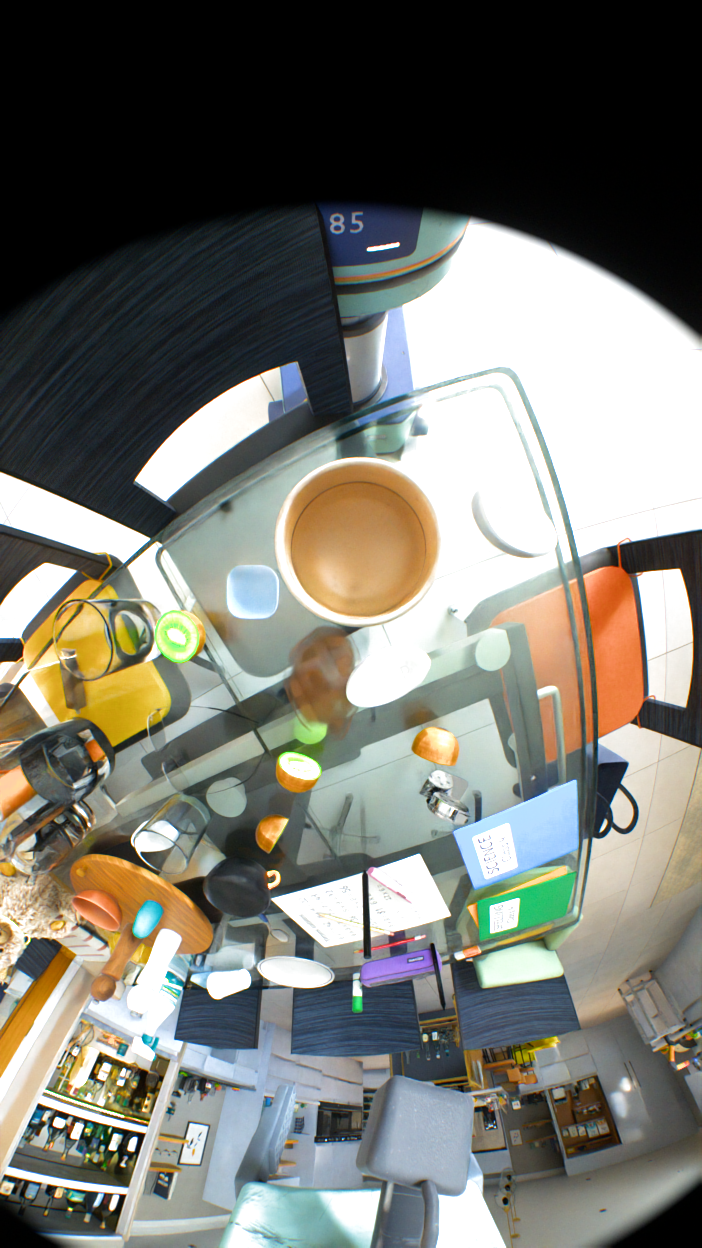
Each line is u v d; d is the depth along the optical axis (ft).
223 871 1.382
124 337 0.466
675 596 2.525
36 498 2.342
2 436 0.492
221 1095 8.107
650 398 1.433
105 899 1.574
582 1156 7.254
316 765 1.182
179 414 0.901
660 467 1.824
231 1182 5.284
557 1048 12.833
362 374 1.236
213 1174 5.561
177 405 0.851
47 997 4.294
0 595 1.303
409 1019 2.475
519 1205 5.296
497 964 2.730
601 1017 11.797
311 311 0.579
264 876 1.487
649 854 4.756
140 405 0.759
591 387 1.563
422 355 1.691
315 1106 9.928
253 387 1.931
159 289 0.358
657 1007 7.631
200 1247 2.945
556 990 2.641
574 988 8.486
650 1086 8.188
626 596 1.453
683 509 1.988
